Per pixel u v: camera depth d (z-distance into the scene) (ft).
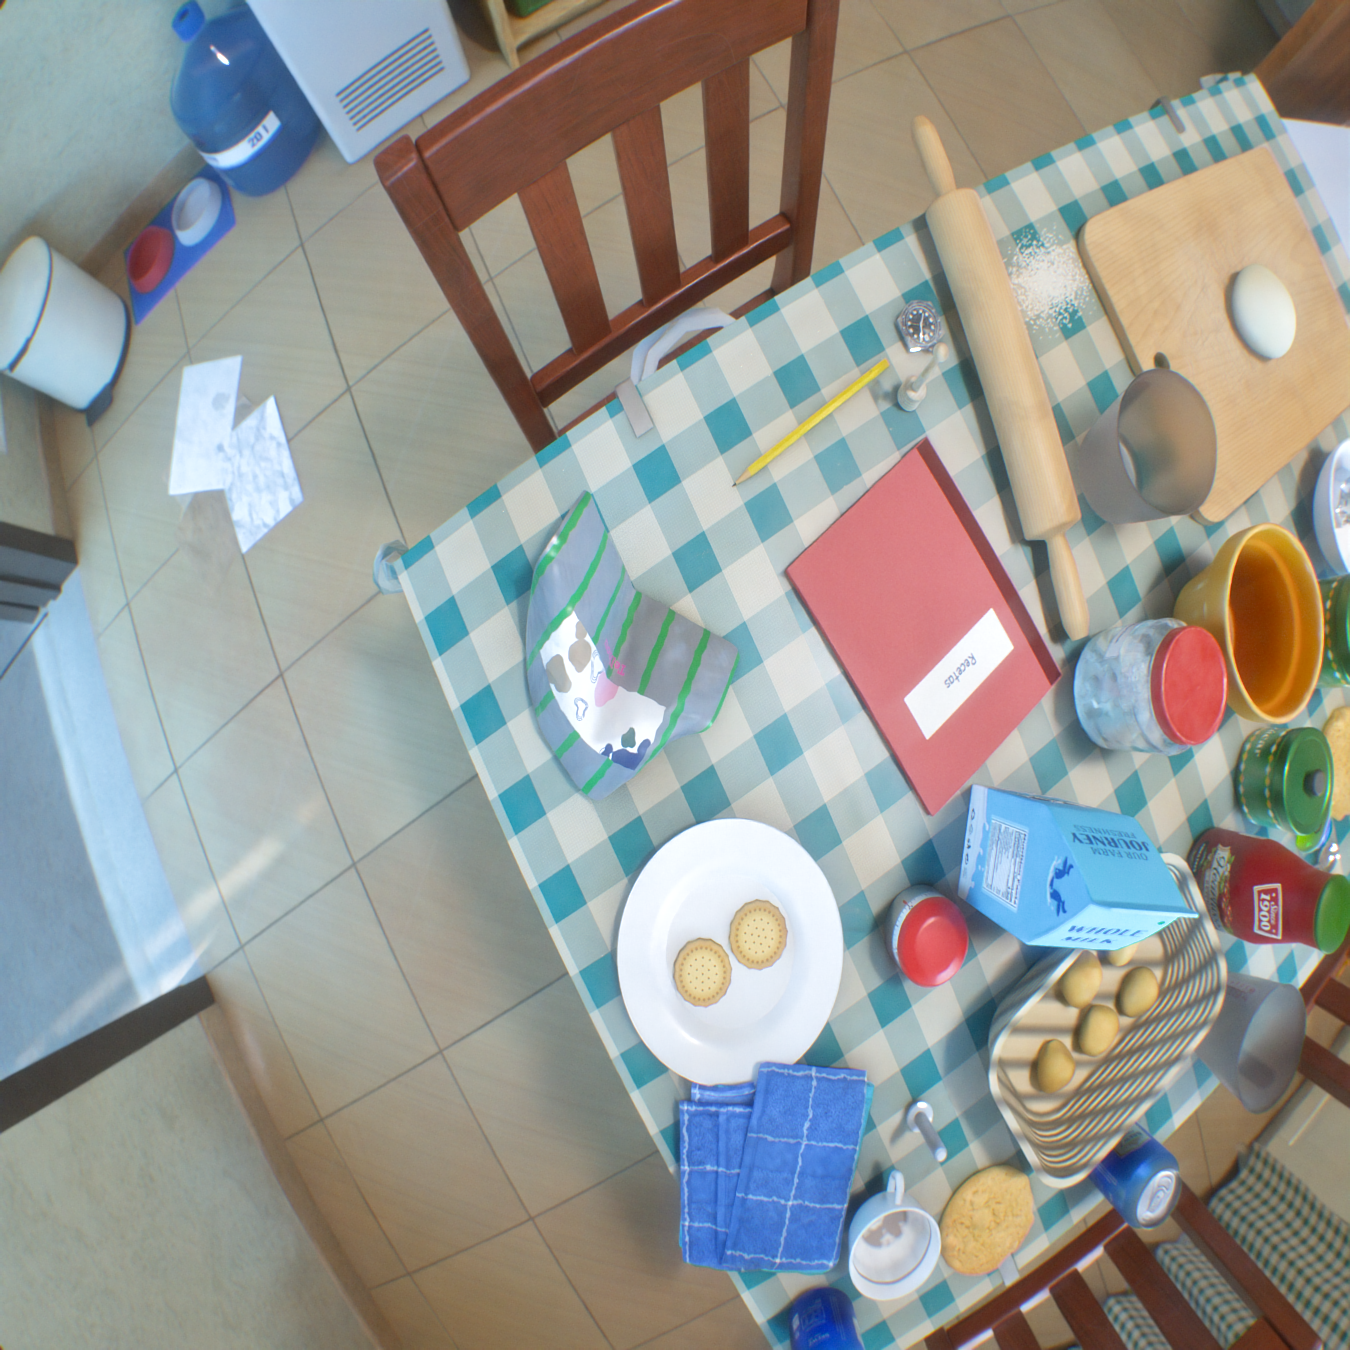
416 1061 4.635
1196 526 2.227
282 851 4.661
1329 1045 4.620
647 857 2.207
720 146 2.120
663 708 2.090
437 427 4.716
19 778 4.666
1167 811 2.209
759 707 2.216
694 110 4.759
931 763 2.173
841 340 2.237
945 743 2.174
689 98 4.761
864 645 2.180
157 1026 3.899
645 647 2.151
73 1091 2.931
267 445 4.705
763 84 4.764
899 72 4.769
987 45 4.778
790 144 2.332
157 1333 2.615
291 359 4.727
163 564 4.705
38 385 4.018
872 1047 2.196
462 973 4.648
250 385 4.724
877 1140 2.189
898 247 2.243
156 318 4.738
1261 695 1.955
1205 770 2.211
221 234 4.736
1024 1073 2.180
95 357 4.360
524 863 2.207
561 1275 4.603
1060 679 2.217
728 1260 2.046
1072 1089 2.173
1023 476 2.089
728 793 2.211
